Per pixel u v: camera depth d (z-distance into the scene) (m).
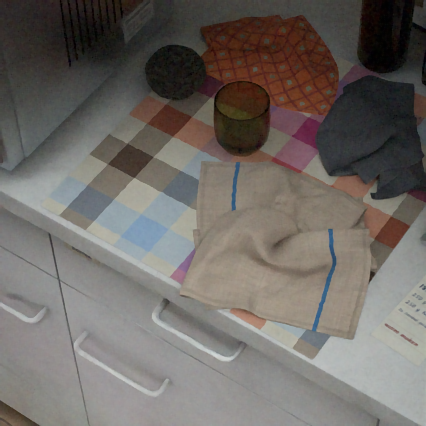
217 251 1.554
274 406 1.702
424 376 1.479
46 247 1.771
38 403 2.297
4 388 2.353
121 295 1.738
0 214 1.782
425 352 1.496
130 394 1.989
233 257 1.564
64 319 1.926
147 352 1.827
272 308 1.538
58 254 1.764
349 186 1.639
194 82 1.695
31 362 2.158
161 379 1.869
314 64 1.759
